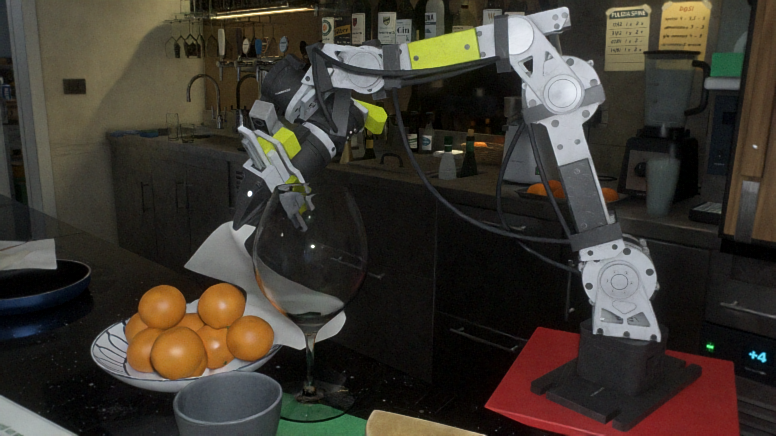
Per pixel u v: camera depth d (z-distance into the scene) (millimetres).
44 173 3421
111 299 955
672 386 769
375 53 766
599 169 2275
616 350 750
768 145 1254
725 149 1585
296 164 784
